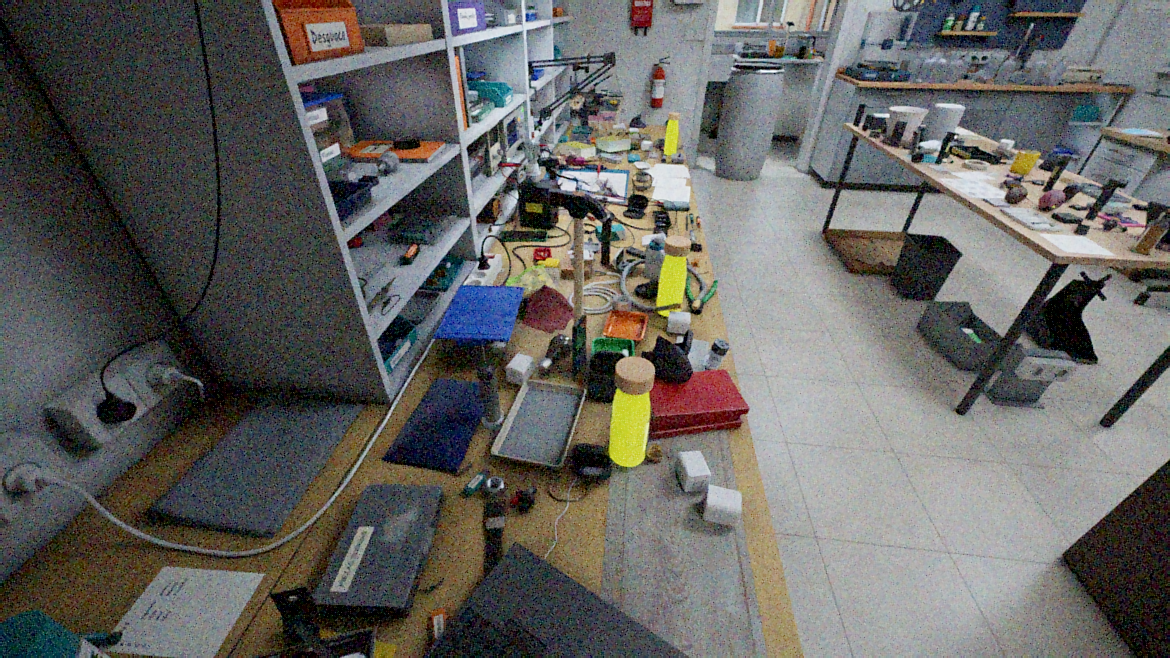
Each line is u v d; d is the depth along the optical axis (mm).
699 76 4332
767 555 672
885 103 3801
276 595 556
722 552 675
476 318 1017
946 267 2546
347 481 767
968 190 1983
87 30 587
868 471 1706
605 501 743
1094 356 2222
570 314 1183
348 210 778
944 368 2189
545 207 1578
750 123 4150
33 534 671
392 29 883
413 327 1039
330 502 735
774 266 3027
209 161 670
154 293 818
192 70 600
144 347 787
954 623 1290
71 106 647
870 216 3742
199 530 700
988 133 3835
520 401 922
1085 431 1870
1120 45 3692
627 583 638
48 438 681
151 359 779
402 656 567
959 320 2441
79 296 706
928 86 3664
